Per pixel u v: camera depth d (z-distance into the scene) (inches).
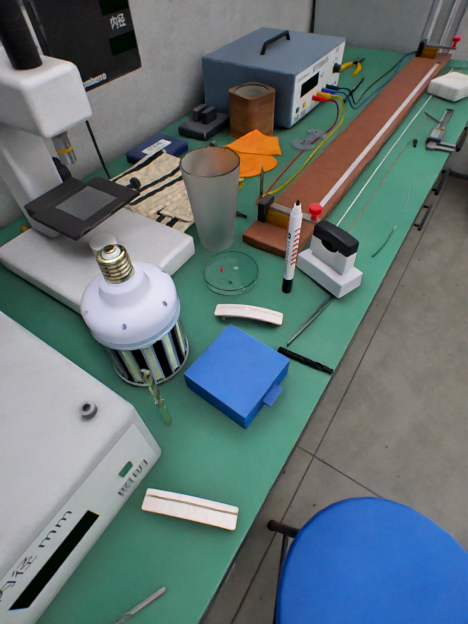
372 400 49.38
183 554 13.00
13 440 10.78
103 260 12.68
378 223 24.72
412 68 41.55
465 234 70.79
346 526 20.04
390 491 42.06
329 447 45.57
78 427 10.97
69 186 20.49
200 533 13.40
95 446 10.61
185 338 18.27
